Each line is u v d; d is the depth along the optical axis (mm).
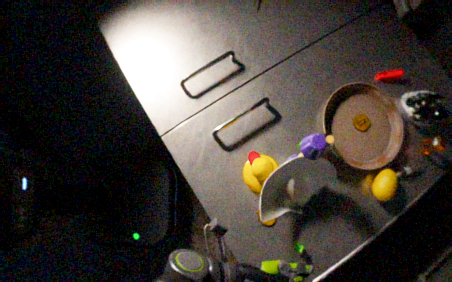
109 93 1495
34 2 1689
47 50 1588
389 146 593
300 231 576
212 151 621
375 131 604
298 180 561
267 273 428
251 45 669
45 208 689
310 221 579
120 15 711
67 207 801
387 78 623
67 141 1453
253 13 688
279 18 681
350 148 600
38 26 1637
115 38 696
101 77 1519
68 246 1337
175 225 1178
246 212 591
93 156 1427
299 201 580
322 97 633
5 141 1420
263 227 583
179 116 642
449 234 829
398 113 588
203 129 632
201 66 664
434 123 569
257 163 527
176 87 656
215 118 636
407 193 576
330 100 607
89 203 946
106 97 1491
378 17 671
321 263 559
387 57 646
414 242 969
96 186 1007
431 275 715
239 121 632
